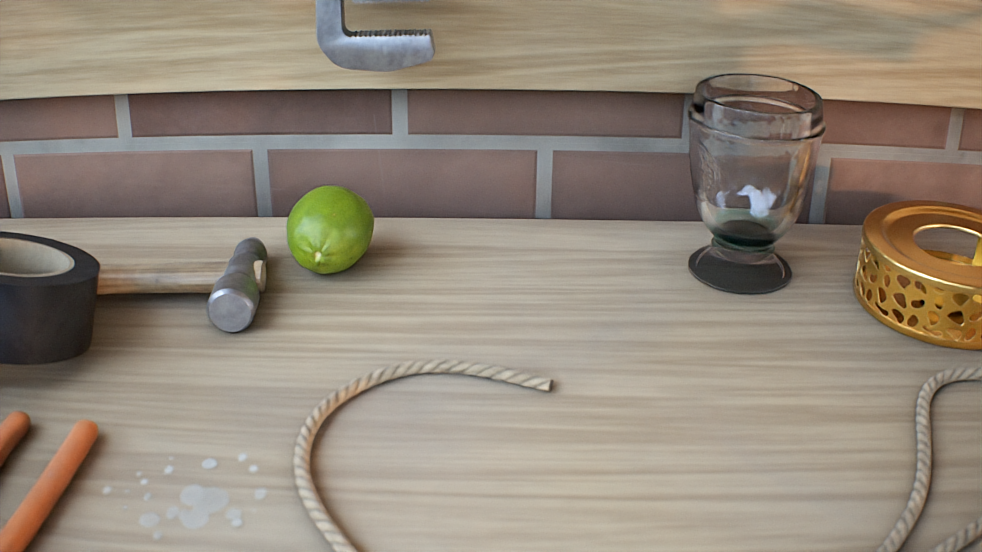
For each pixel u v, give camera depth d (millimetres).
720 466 562
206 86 774
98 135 815
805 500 536
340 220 712
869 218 724
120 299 710
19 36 753
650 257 770
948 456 564
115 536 504
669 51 761
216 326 669
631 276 745
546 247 782
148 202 842
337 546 496
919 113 802
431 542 510
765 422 596
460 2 746
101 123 810
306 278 738
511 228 809
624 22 751
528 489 546
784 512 528
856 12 743
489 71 770
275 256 766
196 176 832
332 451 571
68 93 775
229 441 576
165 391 616
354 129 814
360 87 775
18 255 663
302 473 540
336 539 498
